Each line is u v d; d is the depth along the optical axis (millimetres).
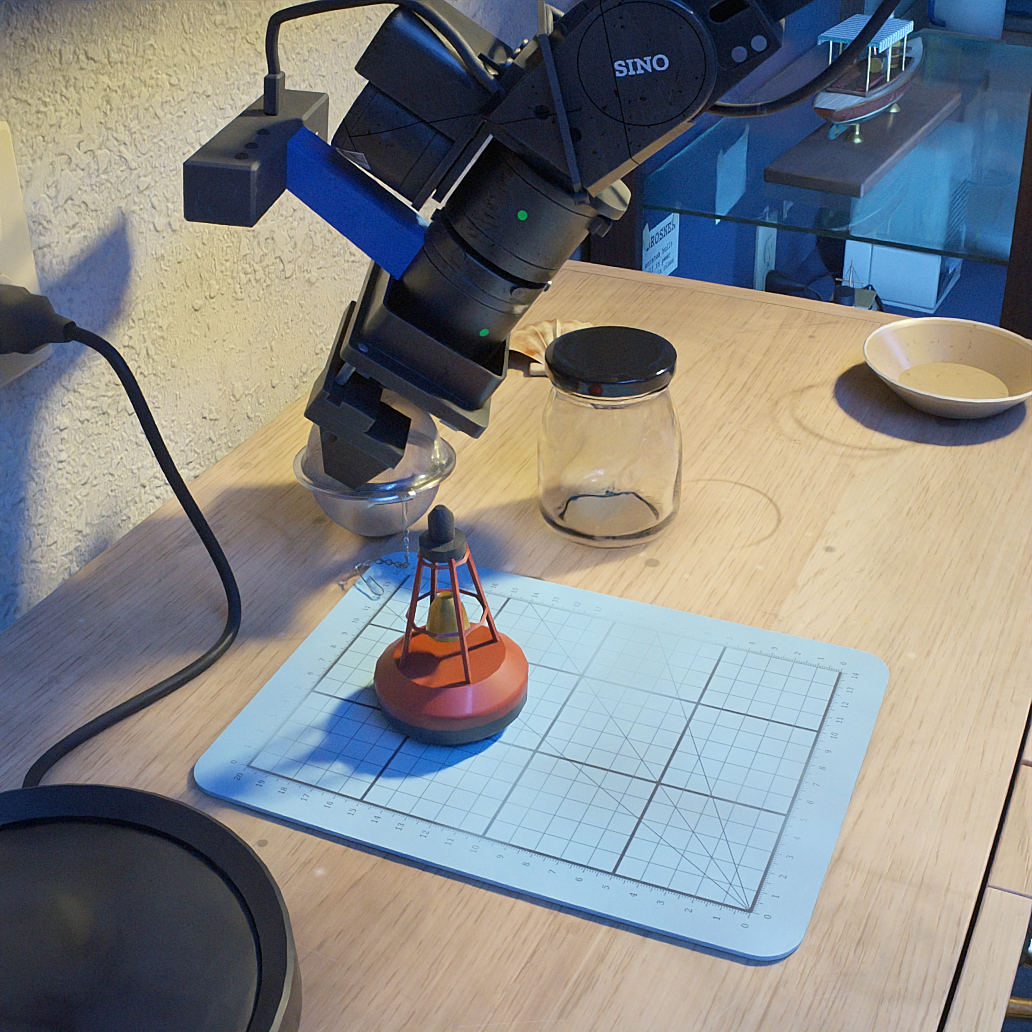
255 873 455
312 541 666
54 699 569
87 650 597
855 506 677
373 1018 428
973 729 533
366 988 438
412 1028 424
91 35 592
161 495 721
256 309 761
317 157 574
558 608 609
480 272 570
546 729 541
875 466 709
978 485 690
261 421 791
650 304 892
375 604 616
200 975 424
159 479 716
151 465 708
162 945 435
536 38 556
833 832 486
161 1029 406
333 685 568
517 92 512
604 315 879
